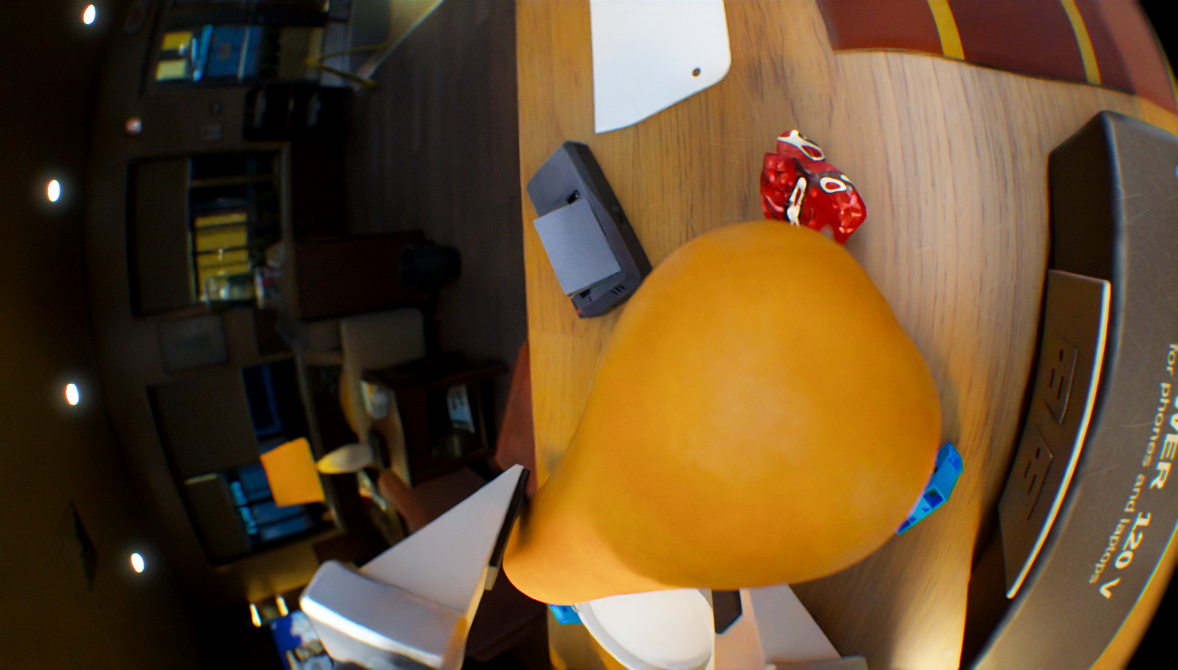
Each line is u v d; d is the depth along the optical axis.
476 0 1.766
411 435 1.683
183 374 2.726
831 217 0.145
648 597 0.134
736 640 0.068
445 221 2.230
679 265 0.061
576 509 0.073
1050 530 0.052
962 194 0.117
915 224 0.138
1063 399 0.063
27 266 1.005
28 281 1.024
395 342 2.151
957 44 0.094
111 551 1.449
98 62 1.536
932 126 0.121
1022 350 0.102
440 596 0.062
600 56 0.247
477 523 0.082
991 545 0.100
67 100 1.190
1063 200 0.067
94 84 1.587
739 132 0.196
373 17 2.831
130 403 2.334
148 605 1.634
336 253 1.940
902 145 0.135
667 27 0.207
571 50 0.267
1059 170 0.066
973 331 0.122
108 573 1.260
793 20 0.155
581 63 0.263
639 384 0.056
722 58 0.189
